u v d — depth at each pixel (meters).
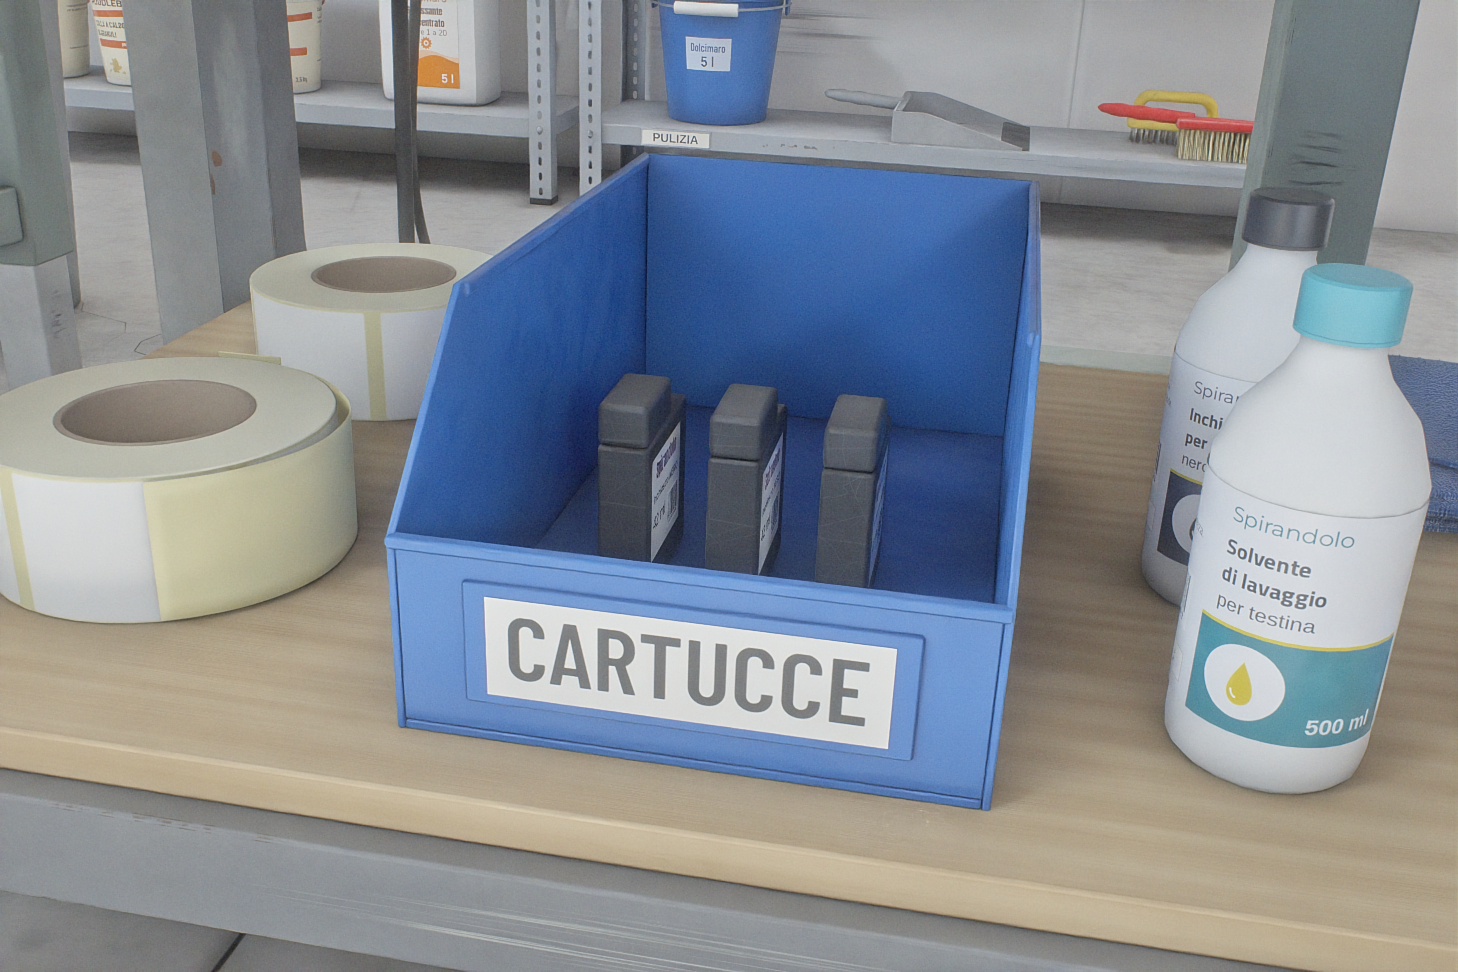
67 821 0.500
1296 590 0.463
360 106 2.421
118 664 0.548
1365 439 0.447
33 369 1.099
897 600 0.456
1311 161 1.114
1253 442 0.464
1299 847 0.469
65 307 1.106
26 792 0.503
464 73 2.433
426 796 0.481
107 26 2.497
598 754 0.503
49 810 0.499
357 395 0.787
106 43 2.517
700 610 0.471
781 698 0.477
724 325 0.800
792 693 0.475
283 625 0.581
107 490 0.553
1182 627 0.507
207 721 0.515
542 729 0.504
